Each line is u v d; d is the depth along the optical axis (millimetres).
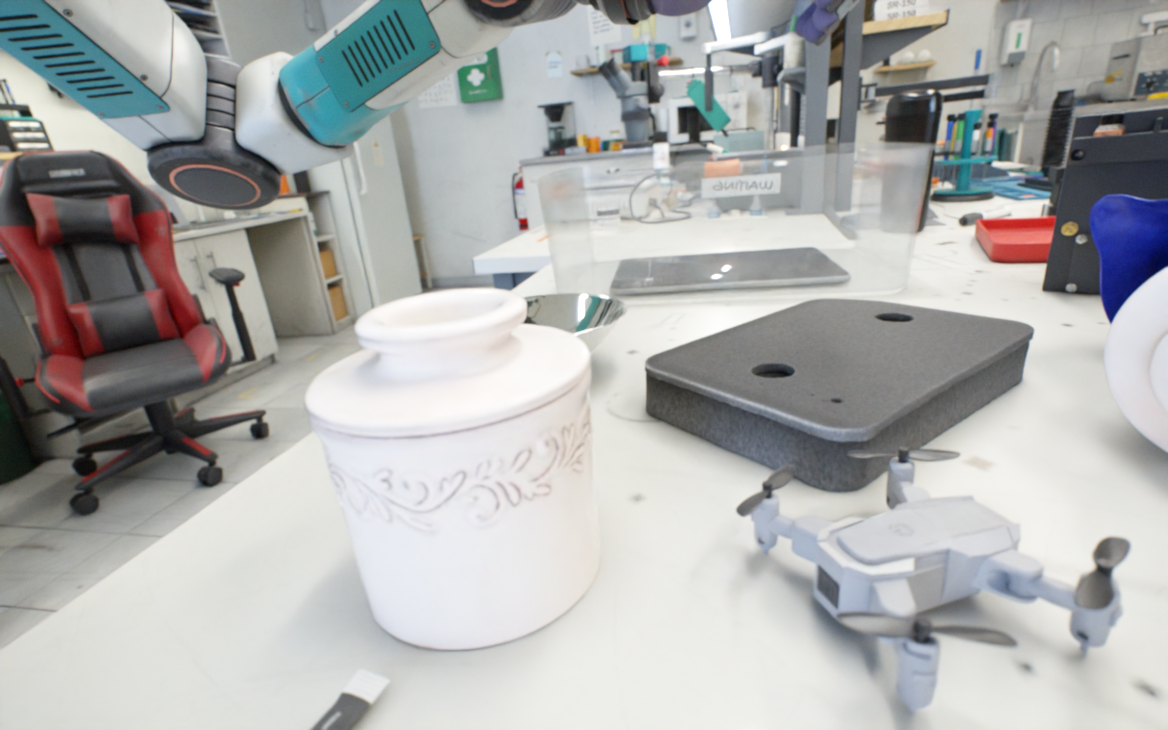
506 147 4343
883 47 1146
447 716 184
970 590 202
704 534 256
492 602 202
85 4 356
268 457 2224
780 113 2441
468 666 201
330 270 3786
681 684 187
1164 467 272
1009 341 345
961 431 318
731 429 316
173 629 231
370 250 3812
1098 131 468
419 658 206
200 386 1992
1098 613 176
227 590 250
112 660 219
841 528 210
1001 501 259
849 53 1150
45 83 2614
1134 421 281
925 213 953
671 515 271
